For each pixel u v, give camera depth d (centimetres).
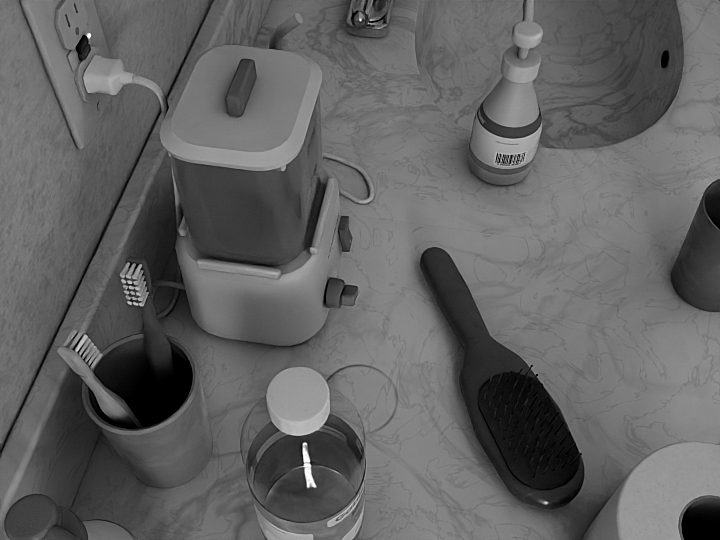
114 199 58.6
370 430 57.4
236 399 58.9
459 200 71.0
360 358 61.1
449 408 58.5
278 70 50.7
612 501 45.9
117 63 50.1
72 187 51.7
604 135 96.0
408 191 71.6
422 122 77.1
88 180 53.9
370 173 72.9
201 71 50.6
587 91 101.2
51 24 45.3
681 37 86.6
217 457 56.1
